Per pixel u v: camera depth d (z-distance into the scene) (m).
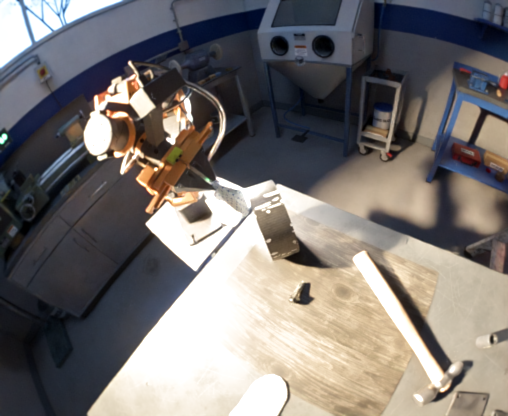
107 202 1.071
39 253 0.662
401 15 1.239
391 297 0.320
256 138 2.294
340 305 0.346
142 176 0.295
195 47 1.653
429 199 1.510
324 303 0.352
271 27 1.381
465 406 0.163
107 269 1.149
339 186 1.699
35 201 0.668
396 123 1.869
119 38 1.030
